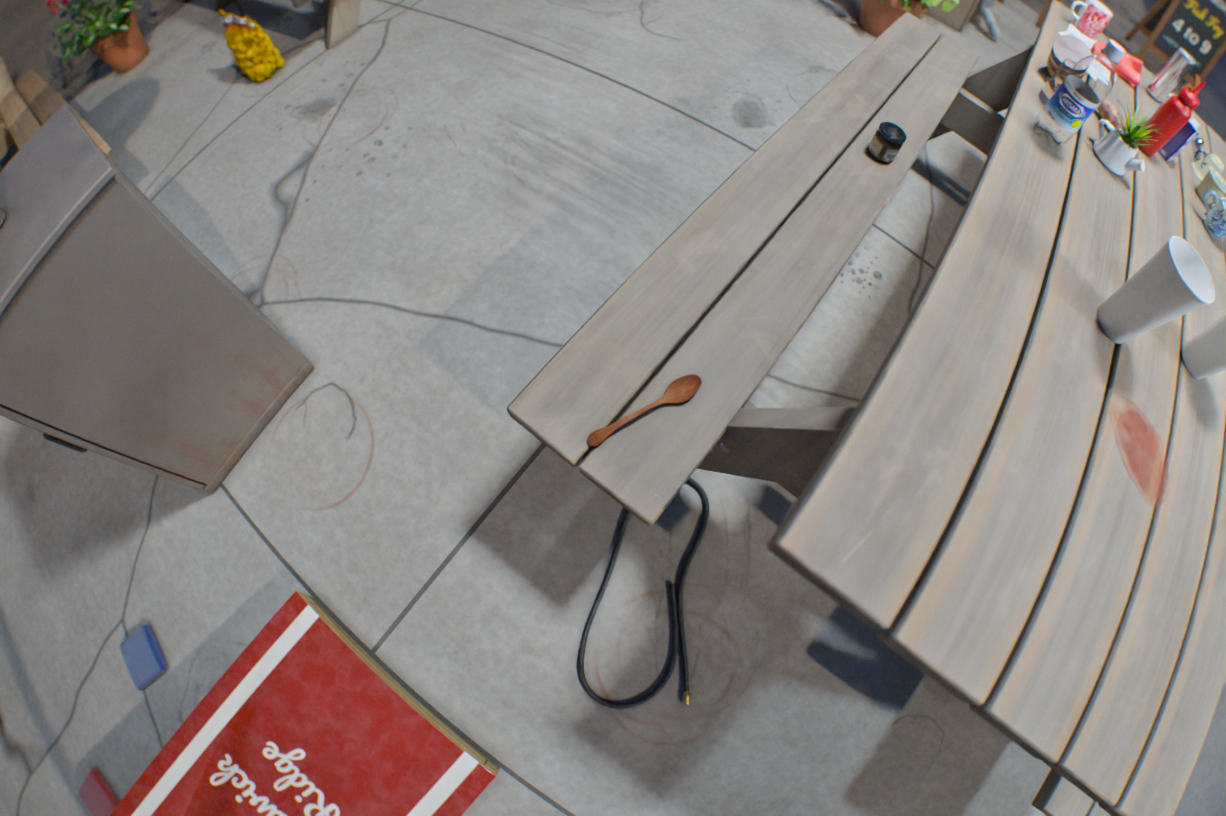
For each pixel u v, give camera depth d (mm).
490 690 1086
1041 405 499
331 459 1242
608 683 1095
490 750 1043
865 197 977
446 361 1322
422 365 1319
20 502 1171
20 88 1359
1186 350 519
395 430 1266
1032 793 958
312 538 1181
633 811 1001
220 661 1073
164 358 852
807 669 1100
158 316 788
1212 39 1614
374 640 1113
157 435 931
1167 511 457
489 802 1003
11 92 1364
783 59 1734
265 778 856
